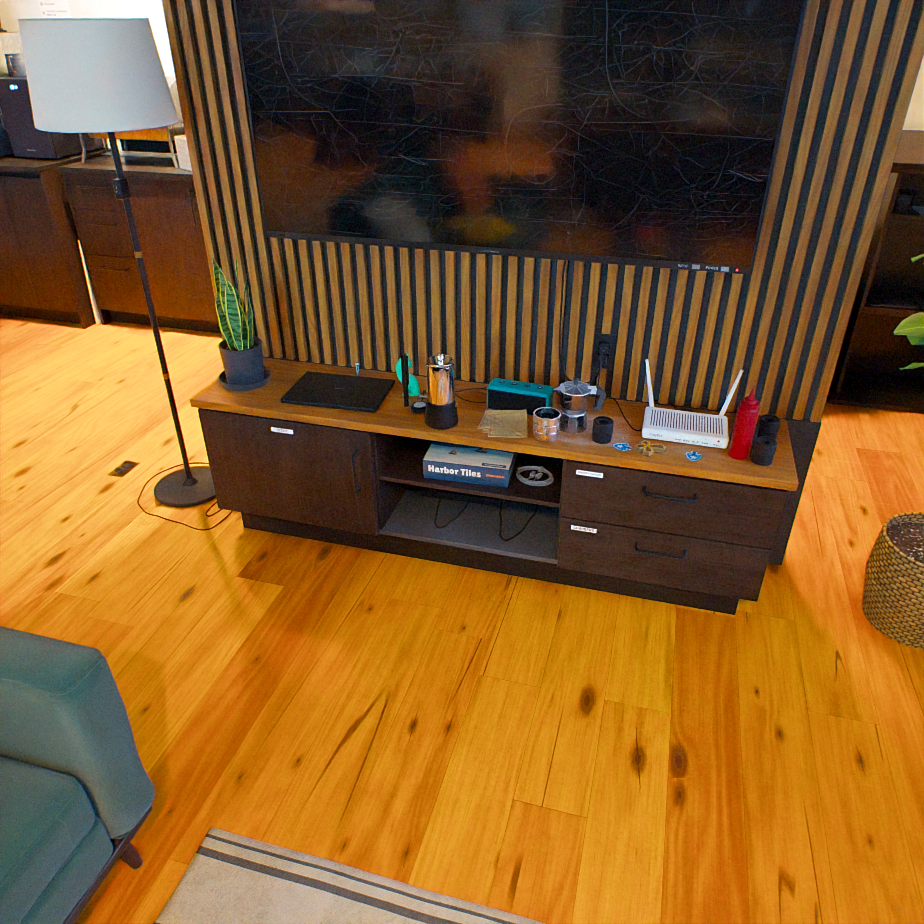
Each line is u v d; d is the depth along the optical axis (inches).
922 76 127.35
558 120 76.53
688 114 73.09
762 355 86.61
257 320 102.96
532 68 74.77
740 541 83.19
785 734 76.78
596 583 95.16
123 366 155.66
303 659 85.68
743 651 86.68
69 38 78.50
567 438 85.76
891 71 70.00
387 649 87.00
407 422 89.10
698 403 91.68
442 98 78.49
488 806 69.90
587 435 86.36
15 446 127.33
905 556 82.89
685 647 87.22
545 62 74.19
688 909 61.90
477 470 91.11
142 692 81.57
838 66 70.95
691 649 86.95
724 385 90.46
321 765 73.69
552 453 83.95
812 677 83.31
